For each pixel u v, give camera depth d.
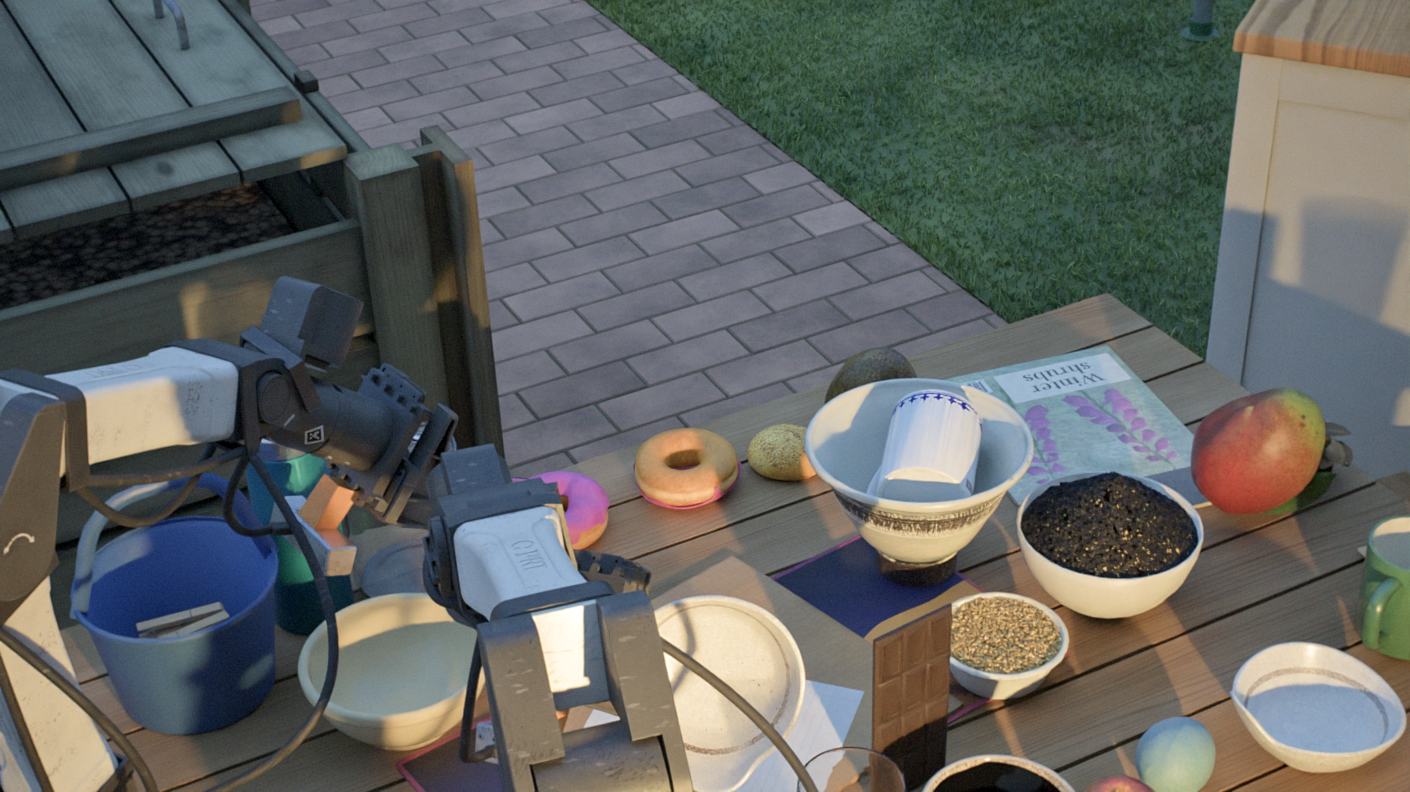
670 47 4.674
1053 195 3.964
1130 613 1.732
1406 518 1.720
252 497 1.728
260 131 2.322
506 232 3.955
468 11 4.909
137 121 2.295
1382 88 2.367
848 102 4.389
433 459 1.595
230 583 1.764
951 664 1.665
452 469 1.325
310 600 1.772
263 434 1.447
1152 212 3.919
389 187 2.272
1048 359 2.120
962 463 1.730
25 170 2.218
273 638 1.713
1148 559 1.703
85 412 1.274
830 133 4.243
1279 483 1.810
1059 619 1.704
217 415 1.398
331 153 2.279
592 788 1.022
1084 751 1.633
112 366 1.350
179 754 1.670
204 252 2.882
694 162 4.186
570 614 1.058
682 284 3.759
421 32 4.811
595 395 3.451
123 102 2.403
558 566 1.122
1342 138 2.425
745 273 3.785
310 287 1.490
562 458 3.297
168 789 1.638
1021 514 1.779
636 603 1.047
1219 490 1.830
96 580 1.702
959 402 1.771
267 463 1.691
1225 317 2.614
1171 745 1.554
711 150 4.224
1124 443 1.986
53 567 1.281
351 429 1.533
